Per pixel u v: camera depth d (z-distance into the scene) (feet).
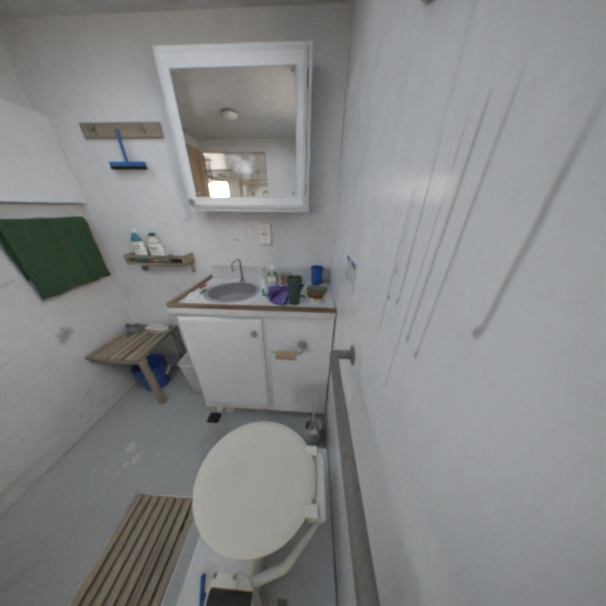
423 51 0.747
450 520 0.531
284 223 3.664
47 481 3.268
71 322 3.690
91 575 2.444
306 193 3.031
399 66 0.962
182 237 3.903
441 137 0.623
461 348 0.513
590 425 0.276
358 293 1.628
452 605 0.514
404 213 0.858
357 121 1.894
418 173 0.753
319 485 2.100
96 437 3.895
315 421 3.899
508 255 0.399
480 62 0.483
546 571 0.320
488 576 0.418
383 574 0.950
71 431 3.747
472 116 0.502
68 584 2.379
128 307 4.788
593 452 0.272
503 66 0.423
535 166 0.355
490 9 0.460
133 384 5.051
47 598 2.294
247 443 2.365
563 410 0.305
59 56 2.794
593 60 0.285
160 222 3.792
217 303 3.117
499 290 0.415
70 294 3.660
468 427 0.482
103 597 2.307
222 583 1.617
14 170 2.796
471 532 0.464
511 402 0.383
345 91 2.759
